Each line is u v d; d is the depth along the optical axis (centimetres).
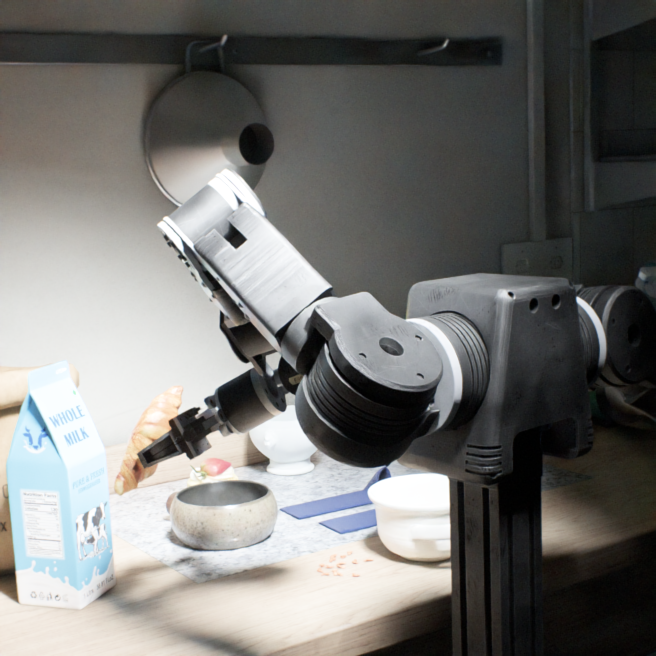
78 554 128.1
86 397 172.9
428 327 95.9
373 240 198.5
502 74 209.8
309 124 188.5
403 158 199.9
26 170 163.5
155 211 175.3
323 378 91.7
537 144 214.8
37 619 126.9
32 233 165.1
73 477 126.8
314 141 189.4
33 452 127.0
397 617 125.0
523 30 211.3
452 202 207.1
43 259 166.5
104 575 133.4
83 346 171.6
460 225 208.8
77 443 128.9
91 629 123.4
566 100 219.4
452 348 95.2
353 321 92.8
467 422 99.5
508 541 105.5
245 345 112.4
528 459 104.8
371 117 195.1
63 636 121.9
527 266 218.2
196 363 182.5
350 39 190.8
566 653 145.5
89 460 129.9
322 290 95.5
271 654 116.4
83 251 169.7
